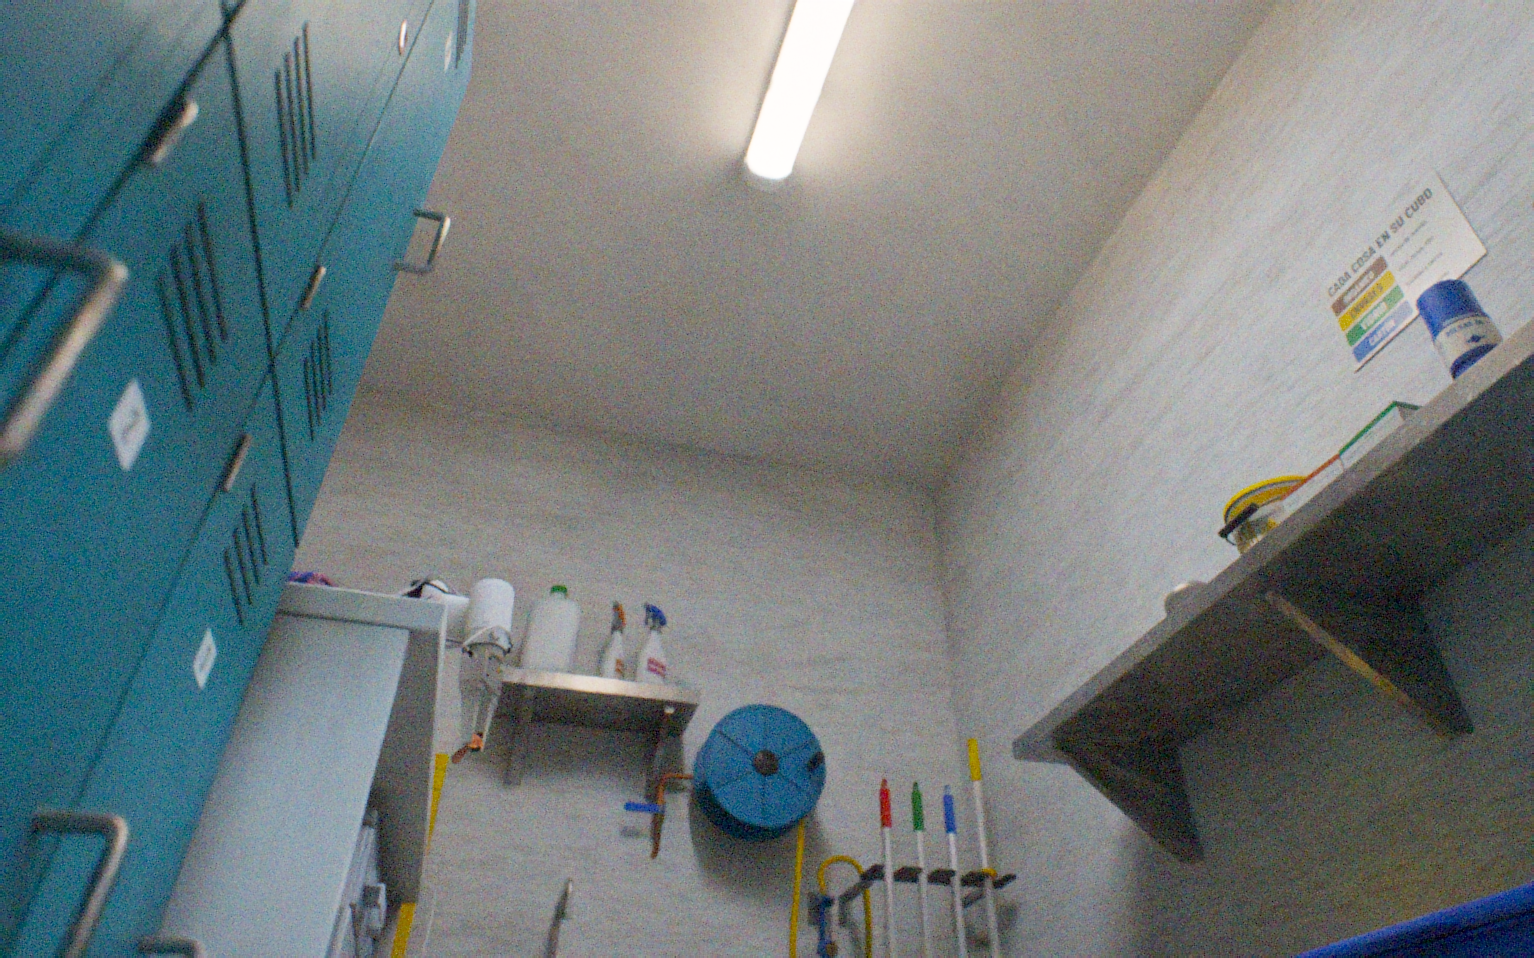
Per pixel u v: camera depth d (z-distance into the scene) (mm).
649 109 2424
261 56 641
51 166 423
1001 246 2775
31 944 558
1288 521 1469
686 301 2920
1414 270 1717
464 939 2354
